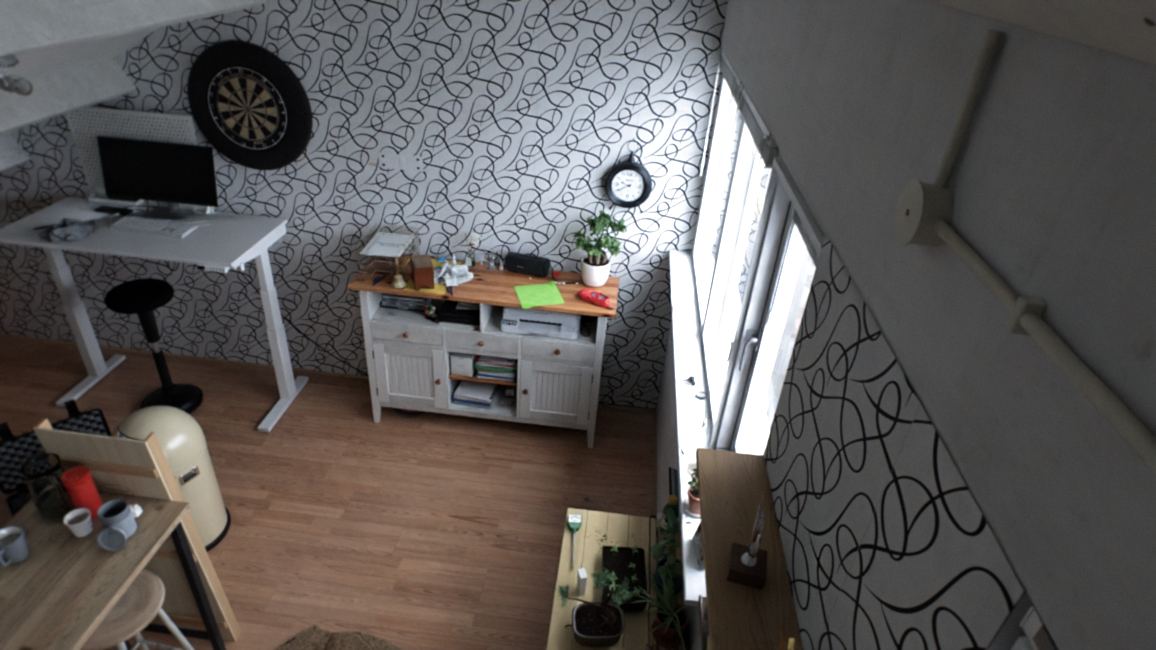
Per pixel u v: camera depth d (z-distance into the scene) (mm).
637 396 4392
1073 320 555
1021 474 602
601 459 3988
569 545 2413
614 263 3909
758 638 1131
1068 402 551
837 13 1338
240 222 3805
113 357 4422
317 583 3119
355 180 3785
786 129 1676
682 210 3705
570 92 3430
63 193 3993
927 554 749
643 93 3401
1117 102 530
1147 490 460
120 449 2166
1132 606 461
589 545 2419
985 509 651
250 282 4058
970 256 700
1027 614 569
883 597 847
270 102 3551
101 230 3591
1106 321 517
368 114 3582
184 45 3477
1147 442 445
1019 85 671
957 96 800
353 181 3789
